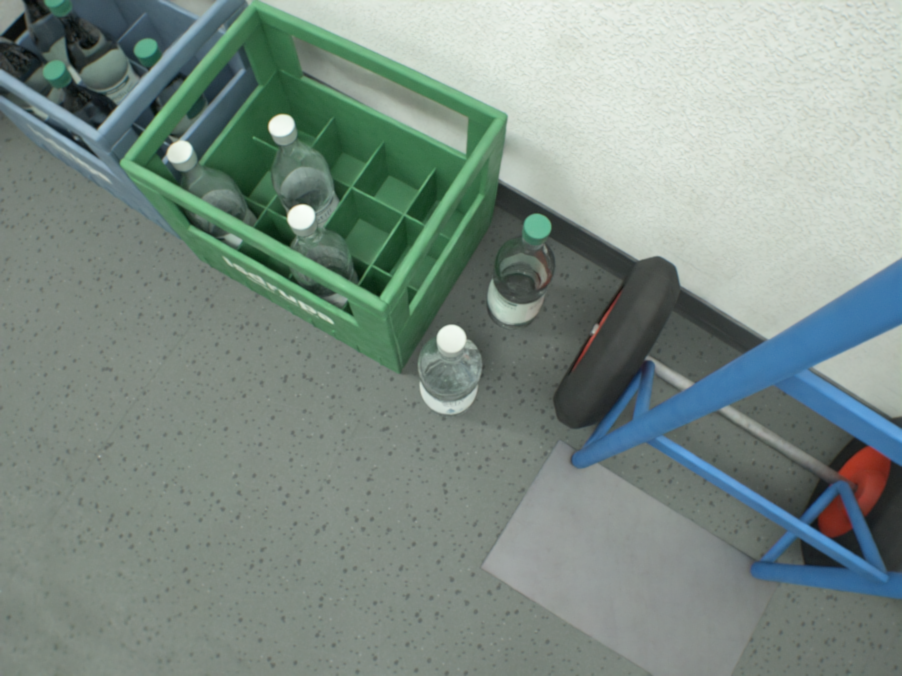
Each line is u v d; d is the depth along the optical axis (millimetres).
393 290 713
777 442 839
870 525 740
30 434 968
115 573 914
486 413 984
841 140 572
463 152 1009
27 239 1058
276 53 909
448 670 884
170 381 994
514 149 920
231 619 900
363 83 997
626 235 943
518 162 944
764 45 538
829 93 538
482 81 825
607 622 897
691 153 714
